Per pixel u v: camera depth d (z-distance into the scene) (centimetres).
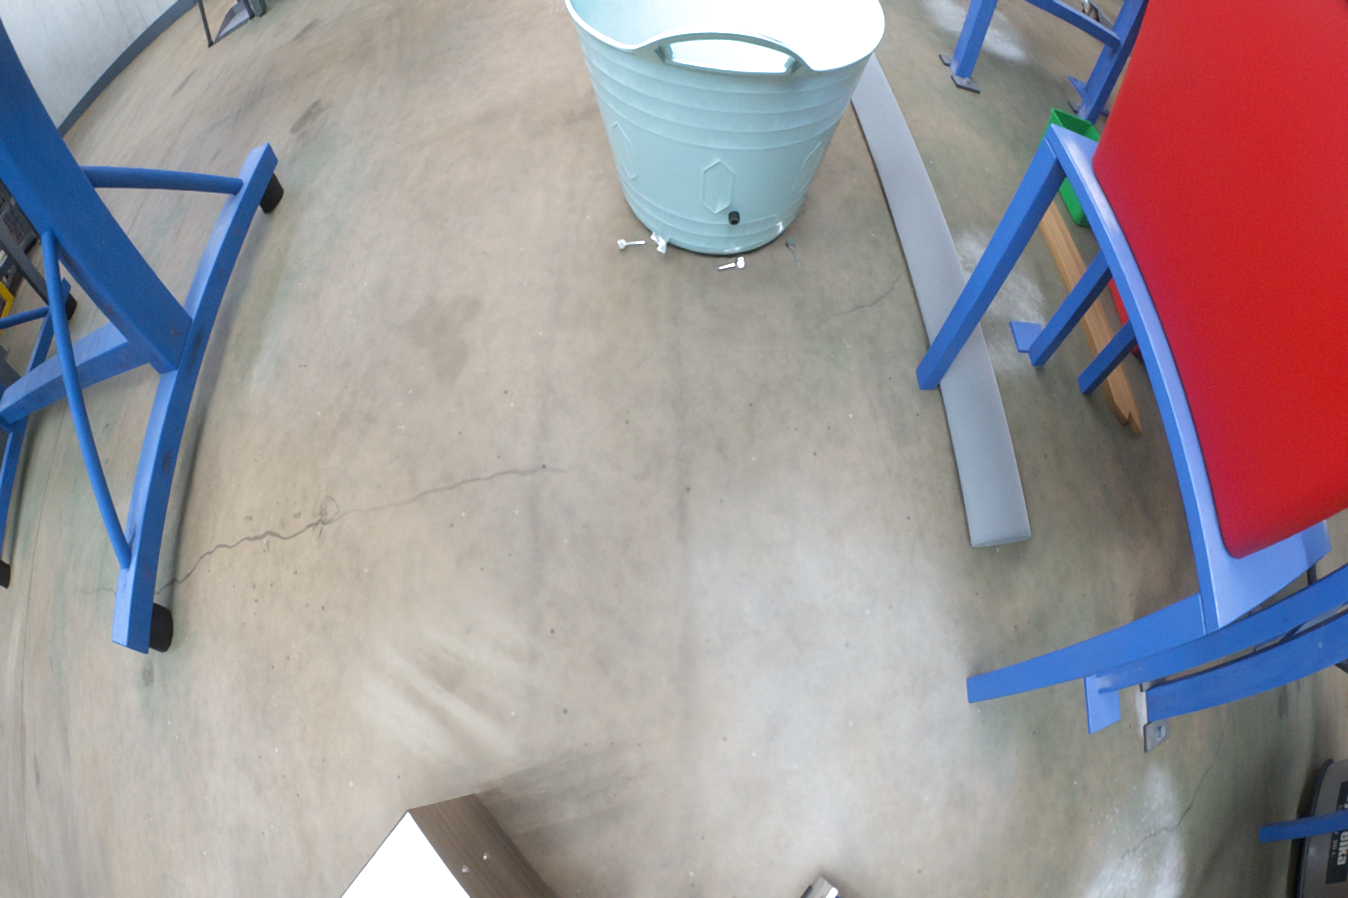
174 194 84.7
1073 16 71.3
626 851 47.2
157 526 49.3
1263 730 45.1
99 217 32.9
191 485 58.5
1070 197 78.5
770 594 56.2
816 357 65.9
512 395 63.5
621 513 58.9
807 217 74.1
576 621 54.9
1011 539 57.9
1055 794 47.5
